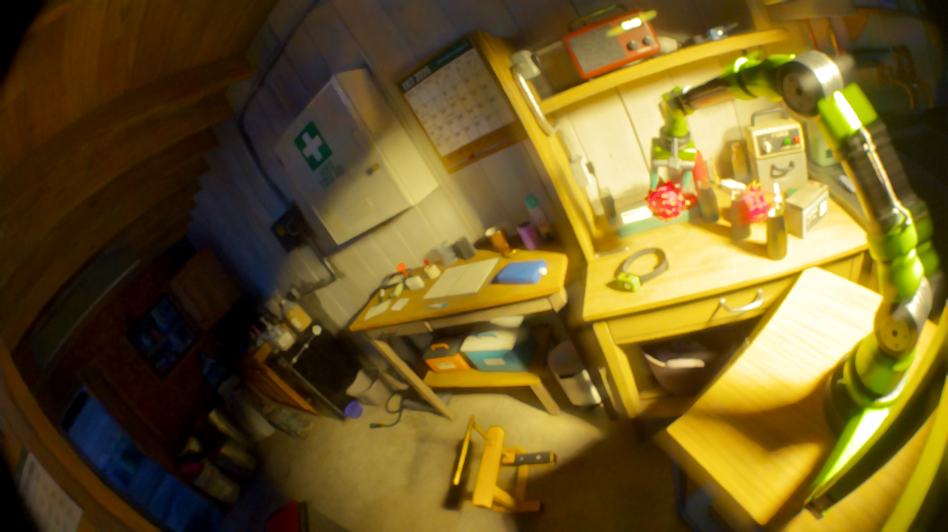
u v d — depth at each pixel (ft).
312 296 7.698
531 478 4.191
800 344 1.263
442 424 6.102
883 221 0.451
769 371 1.308
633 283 2.405
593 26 2.107
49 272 1.895
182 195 6.215
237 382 9.217
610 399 4.094
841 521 0.372
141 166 3.673
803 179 1.991
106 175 2.381
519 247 4.156
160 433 6.406
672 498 2.836
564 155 3.286
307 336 7.431
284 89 4.145
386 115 3.808
